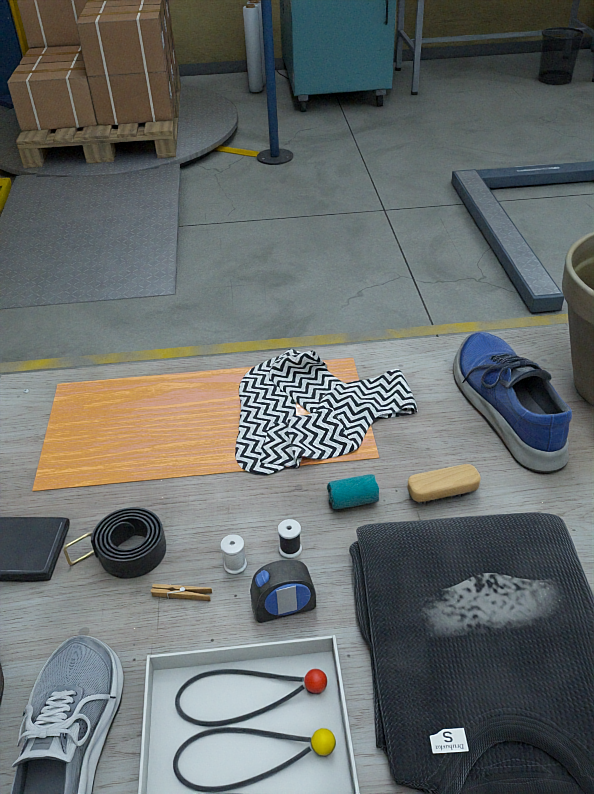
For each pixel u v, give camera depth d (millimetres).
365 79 4409
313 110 4583
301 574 822
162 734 747
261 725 750
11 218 3471
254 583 827
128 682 794
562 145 4024
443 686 740
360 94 4779
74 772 677
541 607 795
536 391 1068
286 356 1210
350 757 700
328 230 3373
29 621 857
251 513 970
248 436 1077
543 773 701
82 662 763
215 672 792
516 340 1241
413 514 959
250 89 4858
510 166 3838
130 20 3589
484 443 1055
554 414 956
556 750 704
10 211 3519
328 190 3697
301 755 716
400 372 1150
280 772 714
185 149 3979
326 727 746
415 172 3824
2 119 4444
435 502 974
